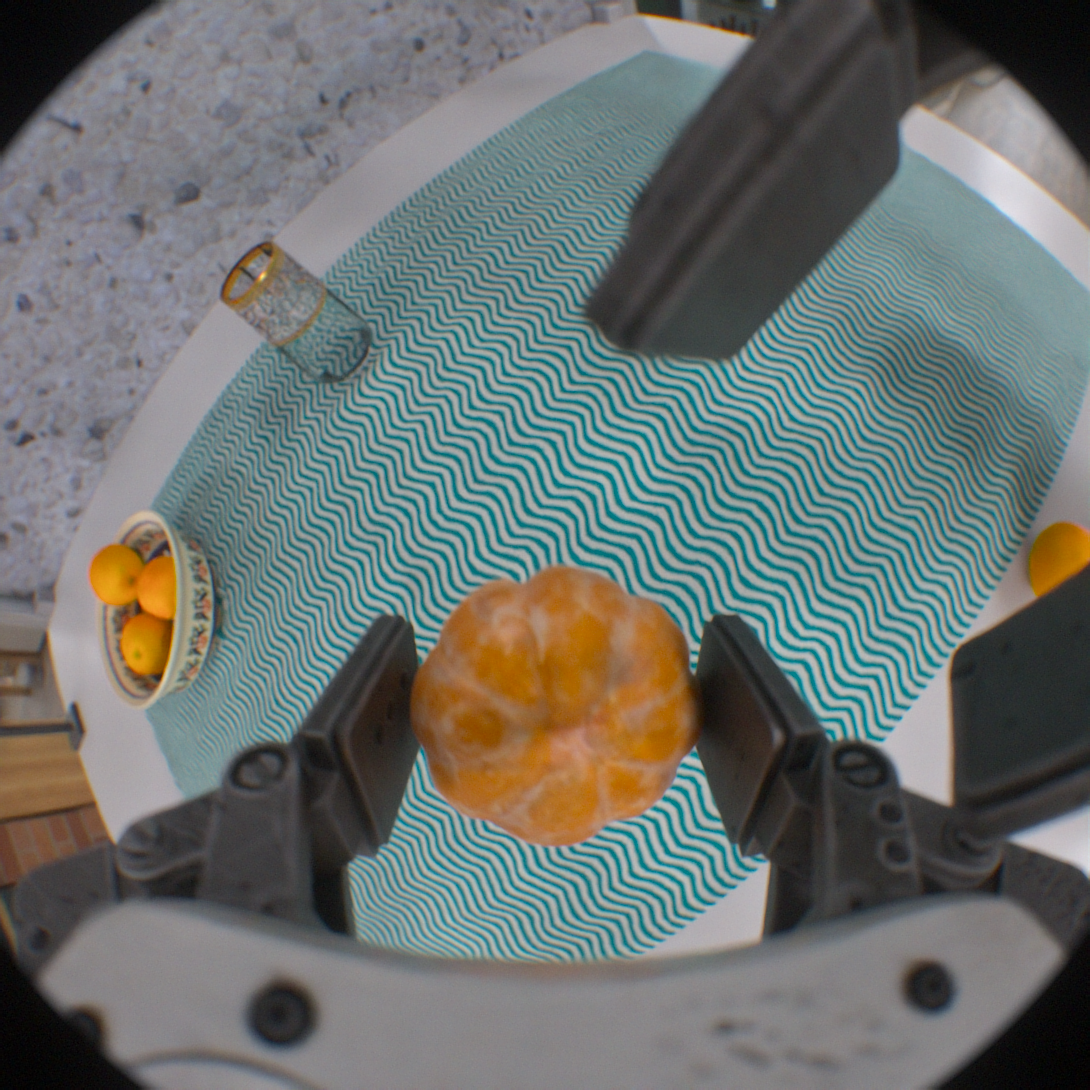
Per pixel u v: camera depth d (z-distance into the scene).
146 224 0.340
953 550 0.238
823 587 0.261
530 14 0.400
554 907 0.265
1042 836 0.170
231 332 0.469
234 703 0.363
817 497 0.271
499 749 0.070
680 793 0.262
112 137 0.223
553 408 0.329
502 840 0.284
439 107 0.472
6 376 0.298
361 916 0.297
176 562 0.309
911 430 0.258
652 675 0.074
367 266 0.417
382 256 0.414
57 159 0.188
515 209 0.381
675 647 0.080
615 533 0.302
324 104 0.379
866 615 0.250
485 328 0.359
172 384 0.492
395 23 0.326
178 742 0.379
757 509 0.281
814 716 0.056
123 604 0.335
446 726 0.072
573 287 0.345
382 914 0.293
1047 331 0.225
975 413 0.244
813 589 0.263
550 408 0.330
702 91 0.363
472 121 0.441
